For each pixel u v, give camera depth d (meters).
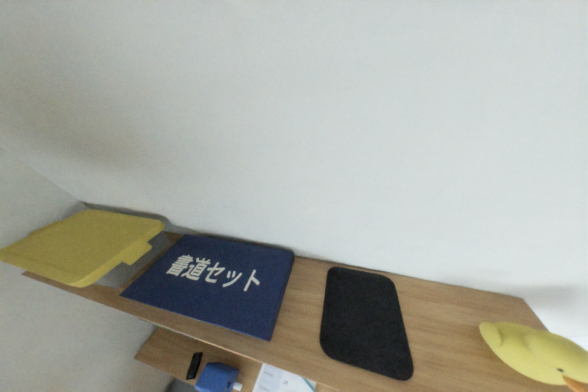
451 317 0.291
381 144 0.172
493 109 0.131
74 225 0.424
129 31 0.153
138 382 0.759
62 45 0.177
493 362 0.243
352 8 0.112
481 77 0.121
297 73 0.145
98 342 0.597
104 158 0.311
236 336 0.284
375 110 0.151
